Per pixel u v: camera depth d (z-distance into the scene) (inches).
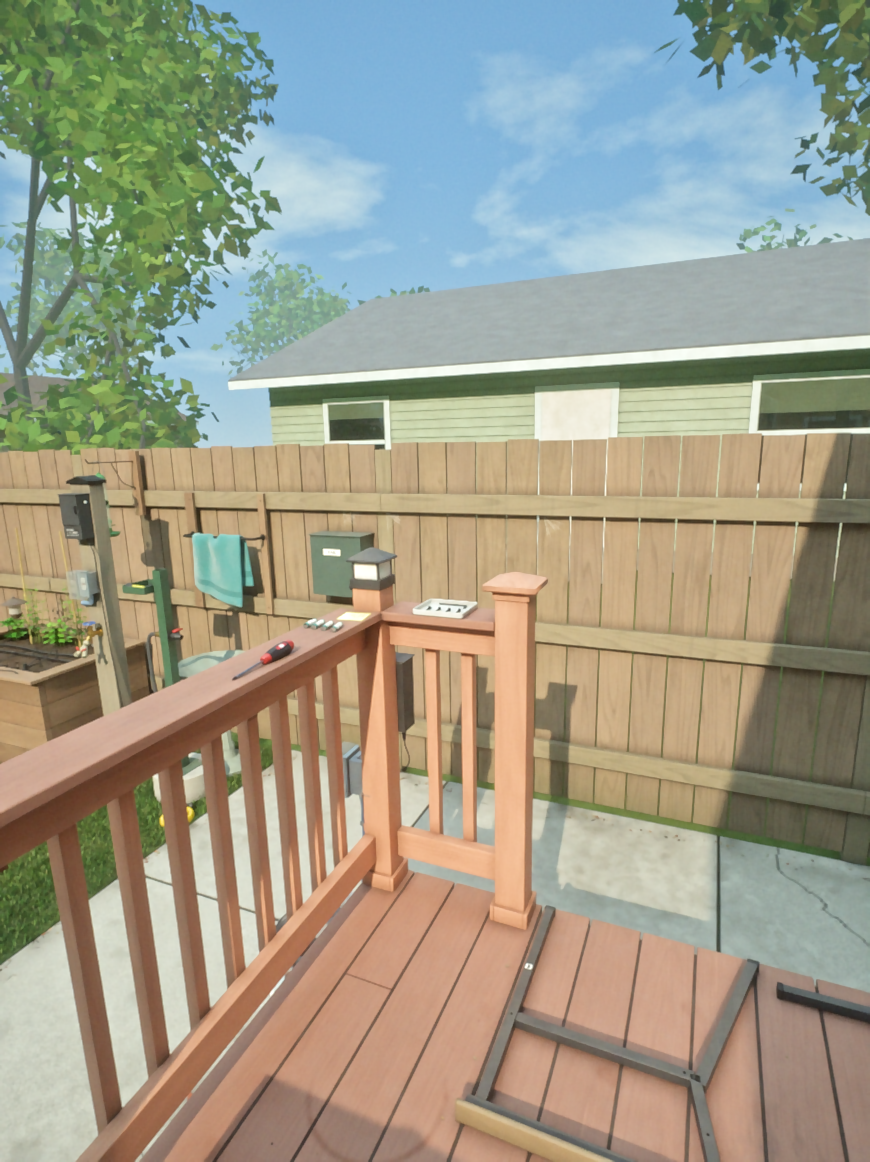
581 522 114.02
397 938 72.50
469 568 124.47
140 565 159.62
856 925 94.45
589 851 112.73
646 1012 62.48
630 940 71.45
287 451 135.34
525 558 119.60
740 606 106.57
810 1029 60.30
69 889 42.25
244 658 57.48
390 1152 50.67
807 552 101.02
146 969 48.85
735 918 96.36
